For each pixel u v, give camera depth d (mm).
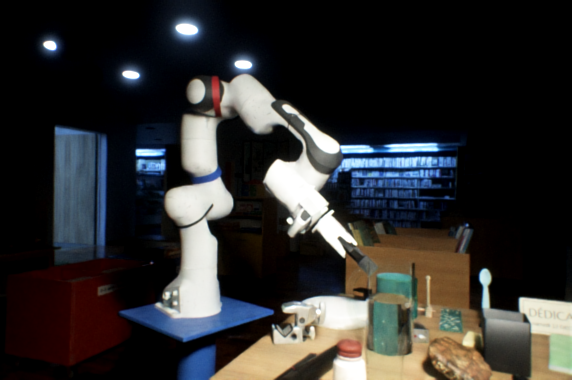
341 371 630
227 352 2851
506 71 6261
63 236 8162
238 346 2959
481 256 5223
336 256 7032
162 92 7957
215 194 1314
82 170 8012
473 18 4392
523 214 8676
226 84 1222
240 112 1199
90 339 2492
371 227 2751
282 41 4512
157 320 1229
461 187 11093
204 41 5162
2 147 6128
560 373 837
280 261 6418
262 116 1148
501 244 5144
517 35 4856
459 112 7435
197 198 1240
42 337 2442
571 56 5597
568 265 2800
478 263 5235
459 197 11109
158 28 4799
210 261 1292
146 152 14471
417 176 11240
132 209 8537
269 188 1065
